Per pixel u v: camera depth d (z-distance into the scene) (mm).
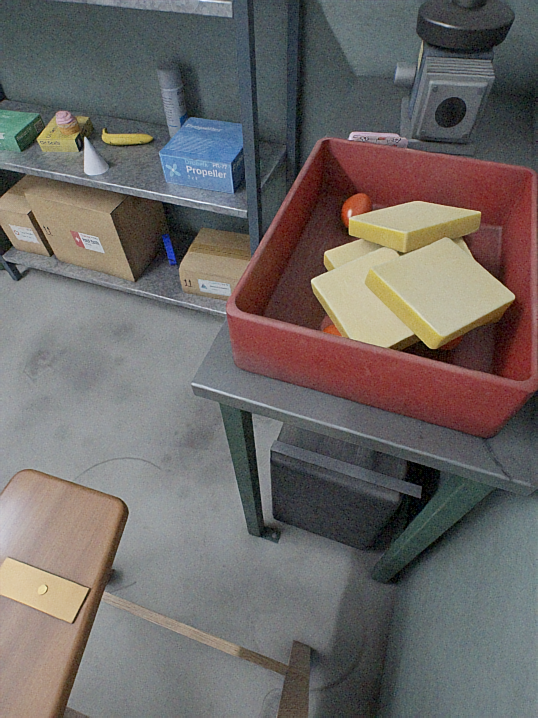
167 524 1236
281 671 806
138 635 1079
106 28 1264
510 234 660
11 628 451
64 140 1310
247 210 1146
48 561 489
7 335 1666
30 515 520
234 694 1006
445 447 502
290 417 539
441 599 745
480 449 500
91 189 1465
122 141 1334
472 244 703
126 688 1017
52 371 1561
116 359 1587
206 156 1139
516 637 463
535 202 594
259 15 1108
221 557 1181
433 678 679
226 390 555
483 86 751
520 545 512
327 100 1212
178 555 1187
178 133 1214
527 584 471
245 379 564
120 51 1302
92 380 1535
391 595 1119
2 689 421
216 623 1090
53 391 1511
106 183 1236
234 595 1126
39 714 409
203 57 1235
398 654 930
